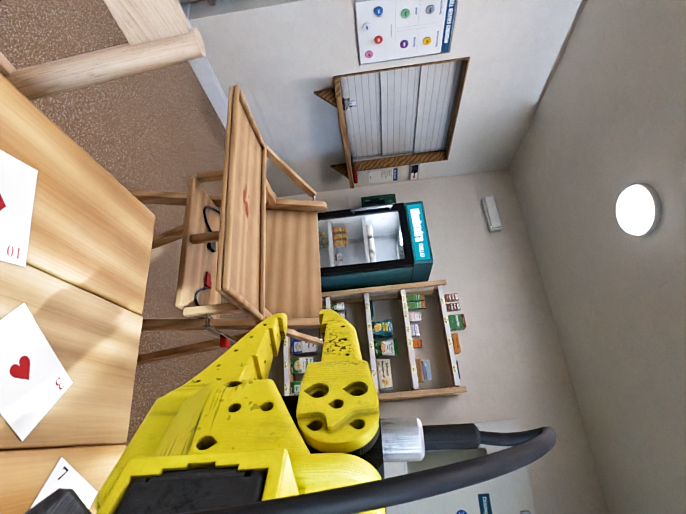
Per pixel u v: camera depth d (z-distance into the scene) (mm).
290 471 67
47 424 316
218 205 1212
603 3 2115
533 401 2954
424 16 2283
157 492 62
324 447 84
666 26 1709
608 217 2308
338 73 2629
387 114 3178
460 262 3465
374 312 3375
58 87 432
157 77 2029
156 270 1830
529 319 3200
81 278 374
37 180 334
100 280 400
